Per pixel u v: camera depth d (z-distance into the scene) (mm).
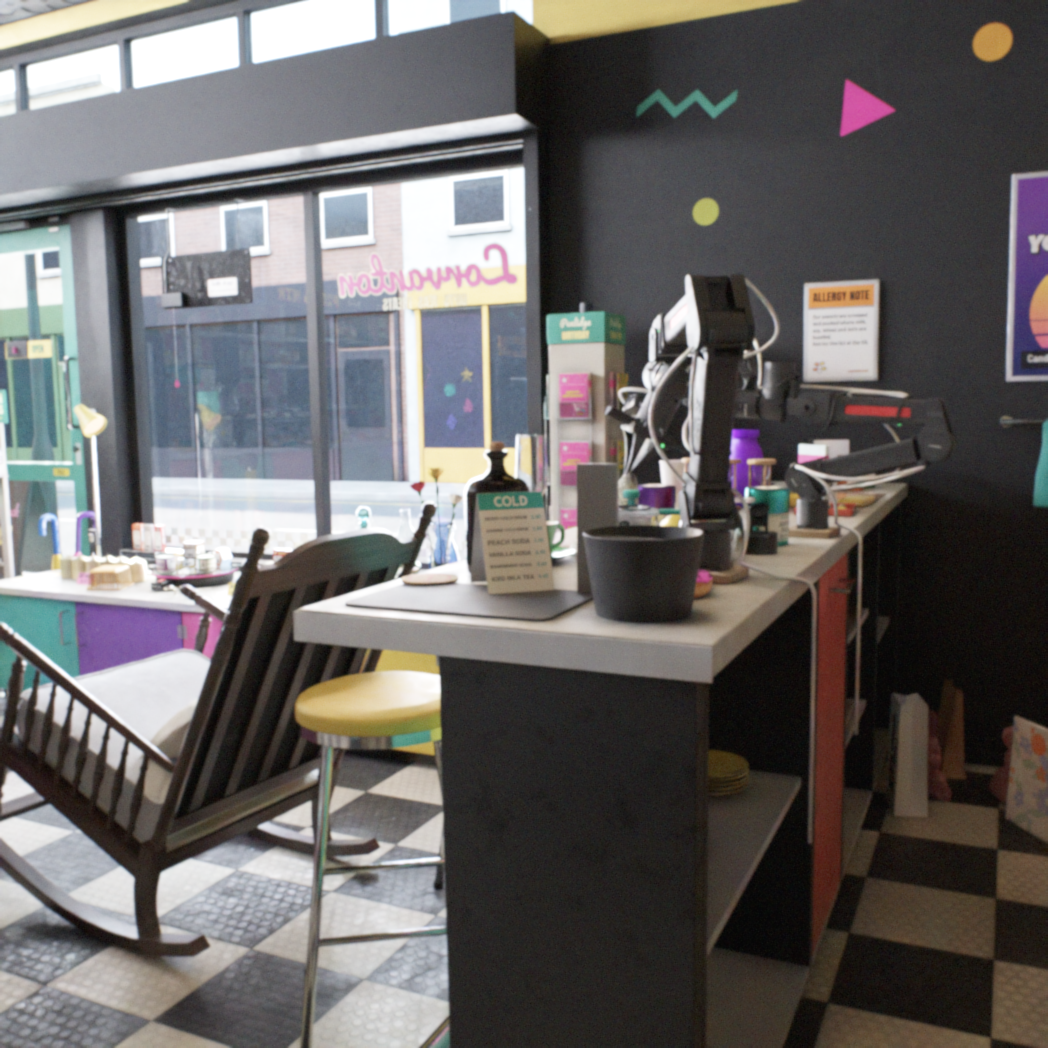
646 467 3735
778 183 3427
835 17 3293
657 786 1207
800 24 3341
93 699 2273
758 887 2013
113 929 2302
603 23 3622
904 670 3424
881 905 2423
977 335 3218
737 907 2037
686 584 1285
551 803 1271
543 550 1505
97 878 2630
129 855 2246
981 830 2833
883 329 3336
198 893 2542
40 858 2752
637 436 1747
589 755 1241
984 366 3220
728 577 1534
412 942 2294
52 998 2085
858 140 3305
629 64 3598
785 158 3408
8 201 4718
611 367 3492
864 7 3252
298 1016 2016
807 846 1962
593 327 3425
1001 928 2302
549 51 3716
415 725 1814
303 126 3852
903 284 3295
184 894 2537
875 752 3199
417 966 2194
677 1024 1230
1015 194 3117
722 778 1858
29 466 5207
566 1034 1298
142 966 2206
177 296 4621
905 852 2706
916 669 3407
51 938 2327
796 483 2049
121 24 4639
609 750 1229
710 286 1528
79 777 2330
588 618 1310
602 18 3621
